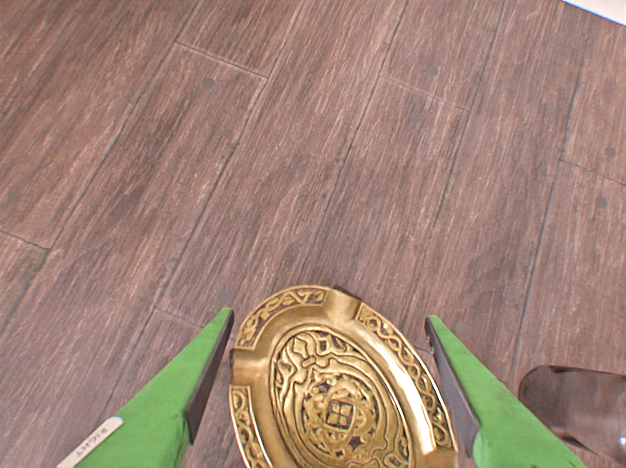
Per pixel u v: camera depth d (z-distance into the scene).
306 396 0.136
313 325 0.142
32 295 0.210
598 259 0.245
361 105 0.257
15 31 0.248
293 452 0.131
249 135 0.245
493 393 0.111
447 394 0.123
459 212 0.245
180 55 0.254
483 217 0.245
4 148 0.228
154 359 0.208
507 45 0.280
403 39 0.273
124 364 0.206
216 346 0.131
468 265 0.237
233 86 0.252
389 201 0.242
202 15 0.263
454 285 0.233
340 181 0.242
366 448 0.130
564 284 0.239
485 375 0.118
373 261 0.232
